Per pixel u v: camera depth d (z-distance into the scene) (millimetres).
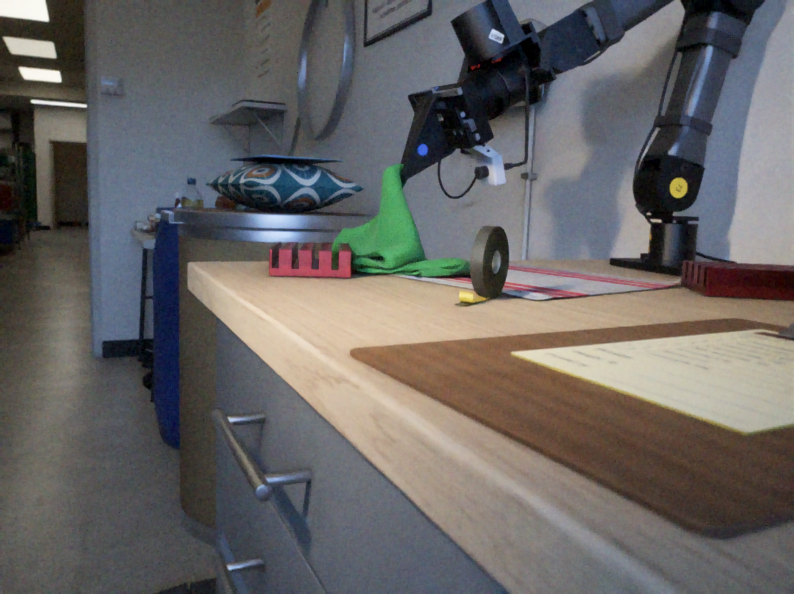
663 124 923
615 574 167
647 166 945
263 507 635
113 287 3854
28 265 8365
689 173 904
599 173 1266
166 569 1731
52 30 8209
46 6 7121
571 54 851
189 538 1891
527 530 200
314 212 2106
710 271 681
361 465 404
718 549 172
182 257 1860
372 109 2245
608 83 1239
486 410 271
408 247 759
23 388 3244
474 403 280
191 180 3056
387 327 457
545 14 1402
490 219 1608
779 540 178
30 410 2928
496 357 365
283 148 3247
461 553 297
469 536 230
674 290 730
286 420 555
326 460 464
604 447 234
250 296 575
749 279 678
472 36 819
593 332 448
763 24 956
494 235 599
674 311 577
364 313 510
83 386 3313
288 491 554
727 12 886
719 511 187
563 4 1349
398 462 282
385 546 374
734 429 256
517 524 204
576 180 1325
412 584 343
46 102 14690
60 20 7728
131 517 2001
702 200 1056
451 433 252
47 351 3996
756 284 678
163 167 3887
